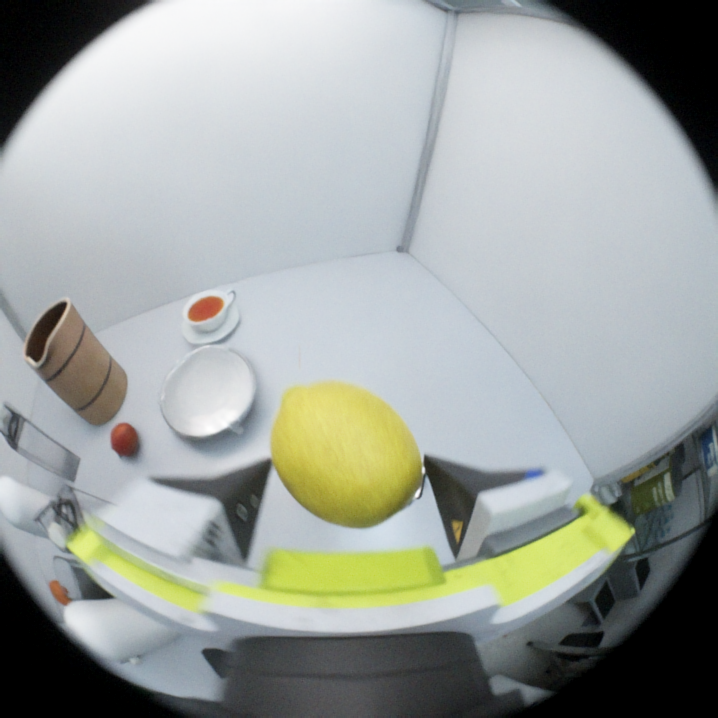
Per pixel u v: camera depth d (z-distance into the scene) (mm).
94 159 197
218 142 338
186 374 371
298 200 530
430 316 601
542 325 442
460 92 341
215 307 483
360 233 686
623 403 274
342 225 640
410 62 300
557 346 417
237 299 577
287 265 663
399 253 785
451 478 88
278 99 315
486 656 368
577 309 351
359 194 583
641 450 220
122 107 154
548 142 253
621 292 248
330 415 112
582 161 213
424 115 440
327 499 100
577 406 387
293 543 283
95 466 273
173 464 324
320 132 413
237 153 377
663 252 136
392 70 316
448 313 617
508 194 401
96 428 319
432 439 405
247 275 626
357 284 651
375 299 619
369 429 109
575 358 378
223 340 495
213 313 472
